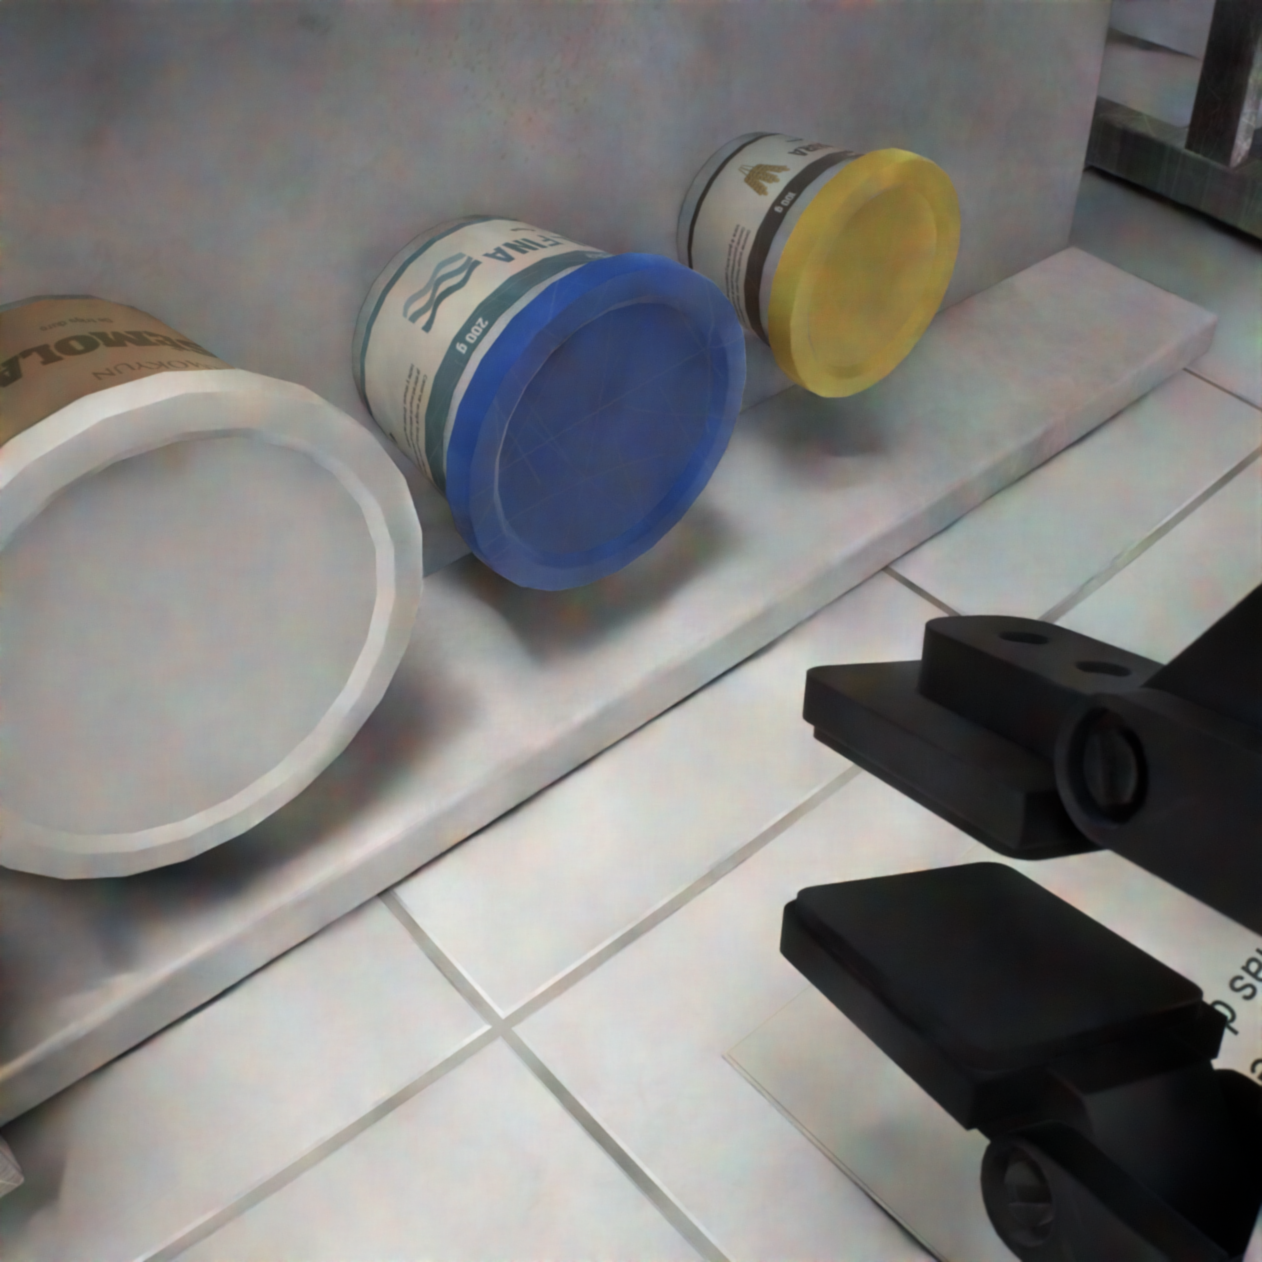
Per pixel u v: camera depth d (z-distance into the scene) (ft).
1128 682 0.362
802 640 1.343
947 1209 0.893
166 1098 0.974
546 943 1.083
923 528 1.413
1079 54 1.585
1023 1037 0.369
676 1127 0.959
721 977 1.056
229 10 0.852
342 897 1.070
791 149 1.207
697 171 1.254
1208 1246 0.293
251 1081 0.987
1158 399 1.668
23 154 0.812
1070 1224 0.325
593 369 0.983
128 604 0.770
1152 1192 0.317
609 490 1.076
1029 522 1.479
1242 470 1.557
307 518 0.831
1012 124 1.571
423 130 1.020
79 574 0.734
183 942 0.996
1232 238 2.031
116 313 0.861
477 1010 1.039
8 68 0.770
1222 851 0.277
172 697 0.835
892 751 0.394
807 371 1.216
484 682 1.201
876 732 0.402
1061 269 1.776
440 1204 0.914
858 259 1.186
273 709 0.905
